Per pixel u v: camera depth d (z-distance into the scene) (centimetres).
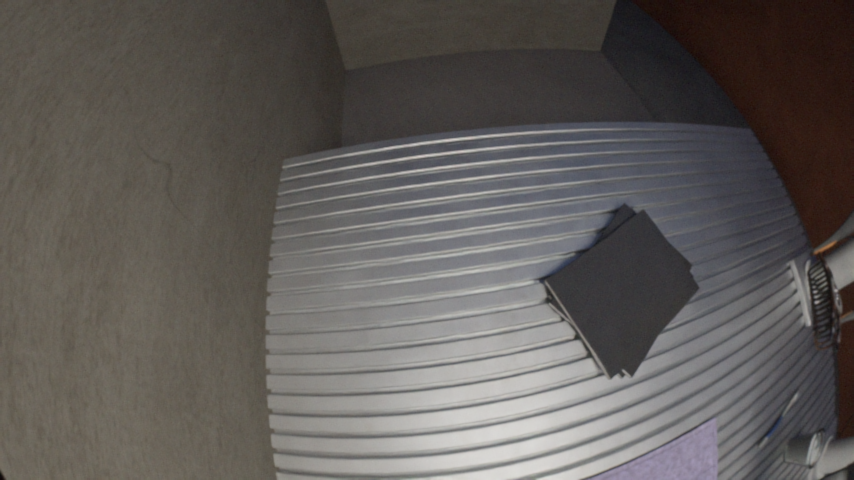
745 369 32.9
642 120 162.9
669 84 186.3
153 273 29.4
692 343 37.0
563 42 191.6
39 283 10.2
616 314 37.9
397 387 38.7
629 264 41.0
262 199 66.6
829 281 12.4
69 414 9.1
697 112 172.5
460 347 39.9
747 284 40.0
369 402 36.7
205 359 36.2
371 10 154.1
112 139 22.4
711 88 190.0
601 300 39.0
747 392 31.5
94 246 19.3
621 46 208.3
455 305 42.6
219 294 44.4
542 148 54.6
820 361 27.6
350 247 47.9
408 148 56.5
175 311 32.4
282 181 54.2
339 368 39.2
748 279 40.4
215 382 36.7
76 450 7.6
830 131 81.6
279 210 51.8
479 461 32.7
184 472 21.8
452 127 160.2
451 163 53.5
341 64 177.3
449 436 34.5
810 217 117.4
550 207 49.0
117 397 17.2
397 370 38.8
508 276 44.1
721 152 54.8
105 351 17.8
